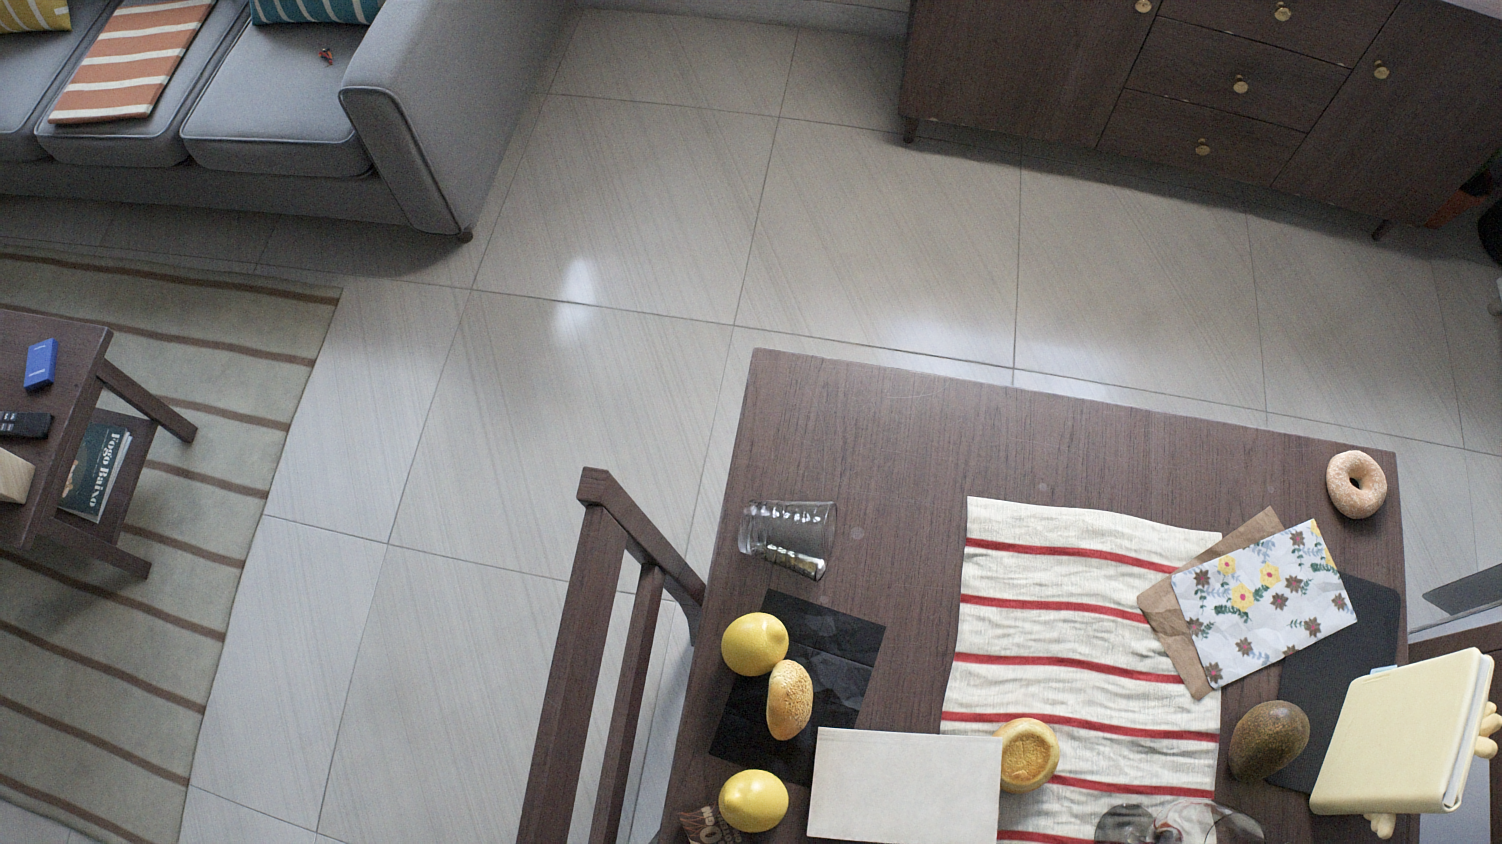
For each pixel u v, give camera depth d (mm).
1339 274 1941
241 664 1563
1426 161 1630
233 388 1803
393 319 1875
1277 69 1538
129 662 1547
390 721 1532
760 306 1884
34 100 1667
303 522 1686
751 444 945
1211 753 807
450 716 1540
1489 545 1656
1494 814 712
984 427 953
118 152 1635
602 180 2021
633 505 863
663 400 1798
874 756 790
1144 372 1827
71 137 1628
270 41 1680
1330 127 1635
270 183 1757
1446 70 1395
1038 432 951
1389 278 1941
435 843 1444
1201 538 900
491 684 1566
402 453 1749
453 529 1686
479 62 1669
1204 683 836
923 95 1847
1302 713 754
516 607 1626
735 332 1861
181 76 1656
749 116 2099
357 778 1486
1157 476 930
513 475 1732
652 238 1954
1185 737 815
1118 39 1583
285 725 1519
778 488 926
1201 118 1721
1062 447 944
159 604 1601
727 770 811
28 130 1655
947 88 1813
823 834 763
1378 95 1512
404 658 1582
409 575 1647
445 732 1528
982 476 931
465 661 1583
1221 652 847
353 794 1473
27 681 1515
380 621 1609
